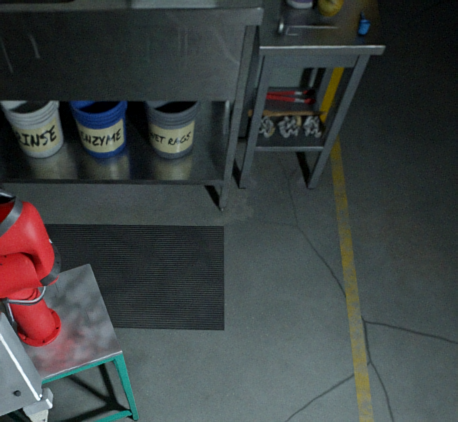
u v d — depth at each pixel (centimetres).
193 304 202.0
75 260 212.5
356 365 189.5
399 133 232.0
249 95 212.3
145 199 223.9
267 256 209.7
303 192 221.5
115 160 207.1
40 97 164.9
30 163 208.5
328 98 220.1
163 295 204.2
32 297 102.3
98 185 228.1
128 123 214.7
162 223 218.5
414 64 248.5
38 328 112.6
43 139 199.8
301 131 202.1
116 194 225.7
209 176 201.7
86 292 123.7
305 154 229.7
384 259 206.7
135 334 198.5
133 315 201.3
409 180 221.5
